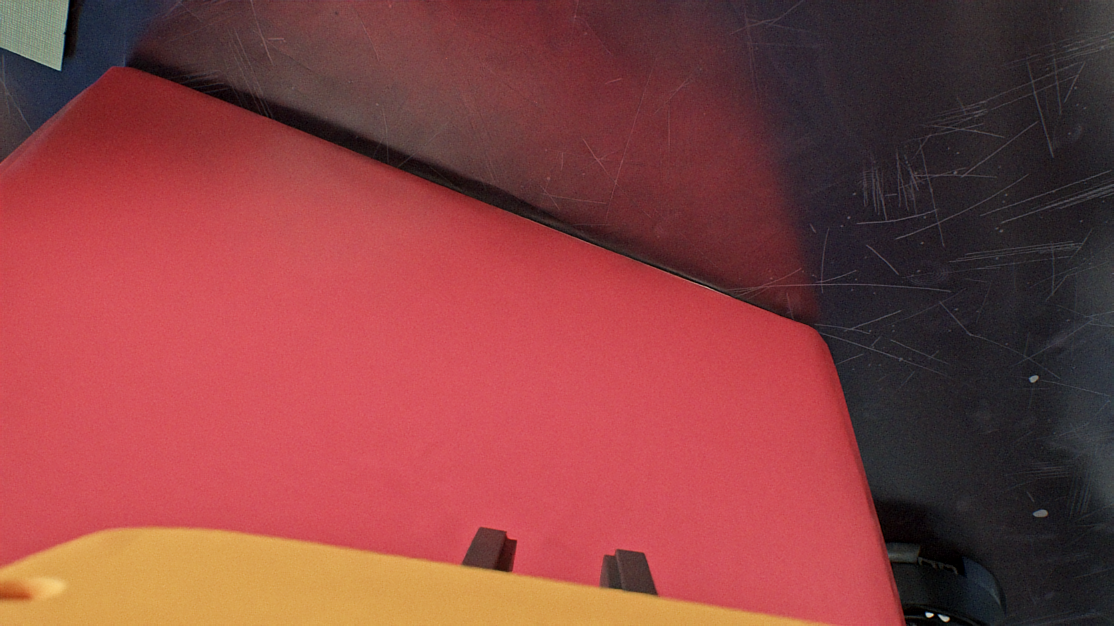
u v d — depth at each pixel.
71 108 0.257
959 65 0.275
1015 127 0.287
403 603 0.071
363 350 0.231
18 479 0.169
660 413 0.263
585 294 0.292
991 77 0.277
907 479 0.396
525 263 0.291
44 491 0.169
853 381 0.360
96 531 0.167
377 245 0.266
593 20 0.271
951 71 0.276
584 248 0.313
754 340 0.314
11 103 0.297
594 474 0.233
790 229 0.316
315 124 0.298
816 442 0.285
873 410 0.370
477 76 0.285
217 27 0.278
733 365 0.297
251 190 0.260
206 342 0.212
